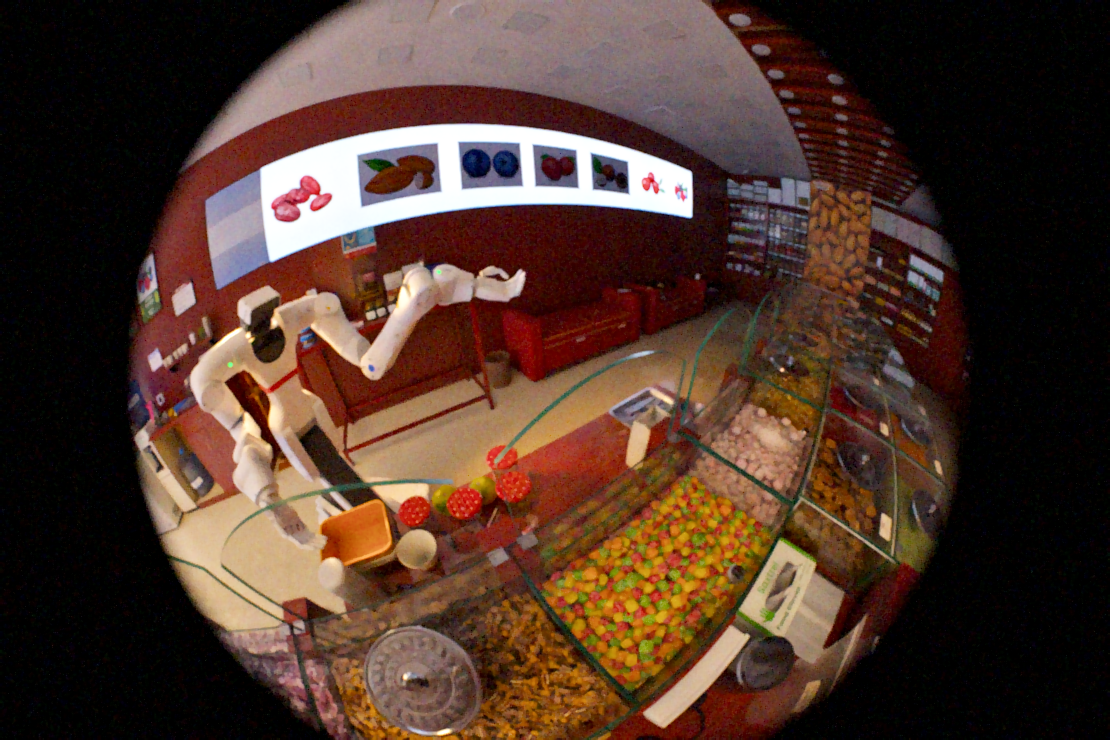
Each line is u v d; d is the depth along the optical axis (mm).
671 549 373
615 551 404
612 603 316
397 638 202
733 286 4835
